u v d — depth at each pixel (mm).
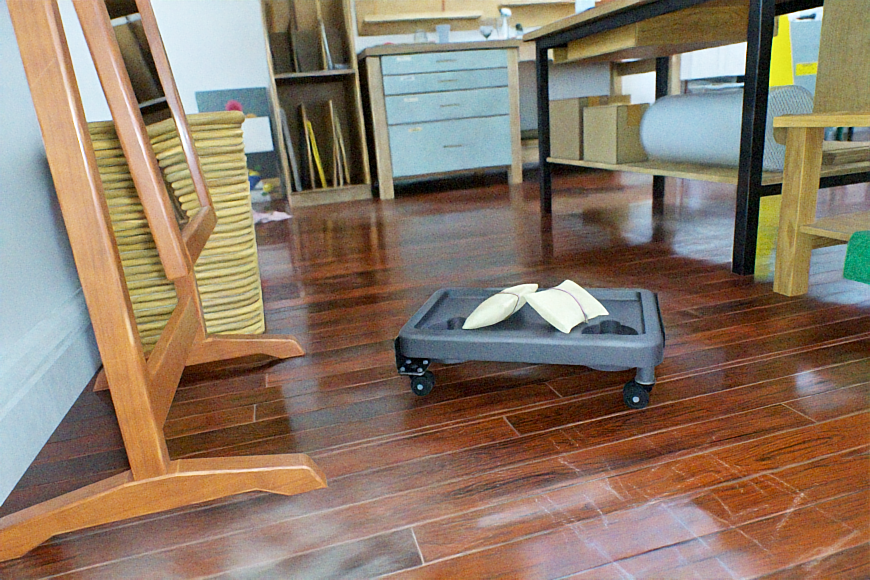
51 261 1179
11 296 990
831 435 810
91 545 720
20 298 1021
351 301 1602
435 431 909
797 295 1352
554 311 989
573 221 2408
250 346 1220
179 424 1003
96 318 661
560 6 4312
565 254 1898
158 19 3689
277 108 3381
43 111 597
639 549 637
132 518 764
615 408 930
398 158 3499
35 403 967
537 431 884
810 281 1439
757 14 1352
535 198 3086
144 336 1266
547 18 4310
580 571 615
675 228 2125
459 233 2369
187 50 3775
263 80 3937
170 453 913
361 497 766
